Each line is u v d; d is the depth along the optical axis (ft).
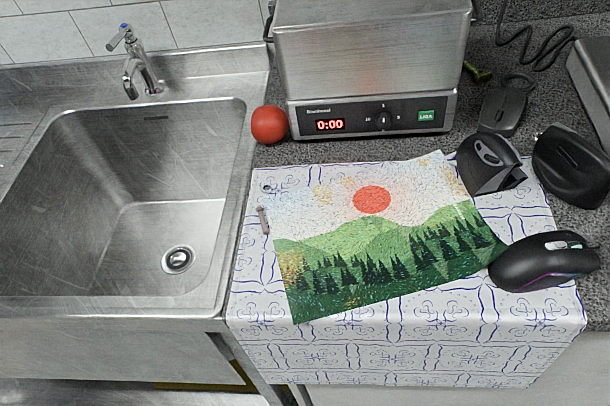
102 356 2.608
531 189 1.908
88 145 3.397
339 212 1.980
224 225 2.305
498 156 1.743
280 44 1.820
